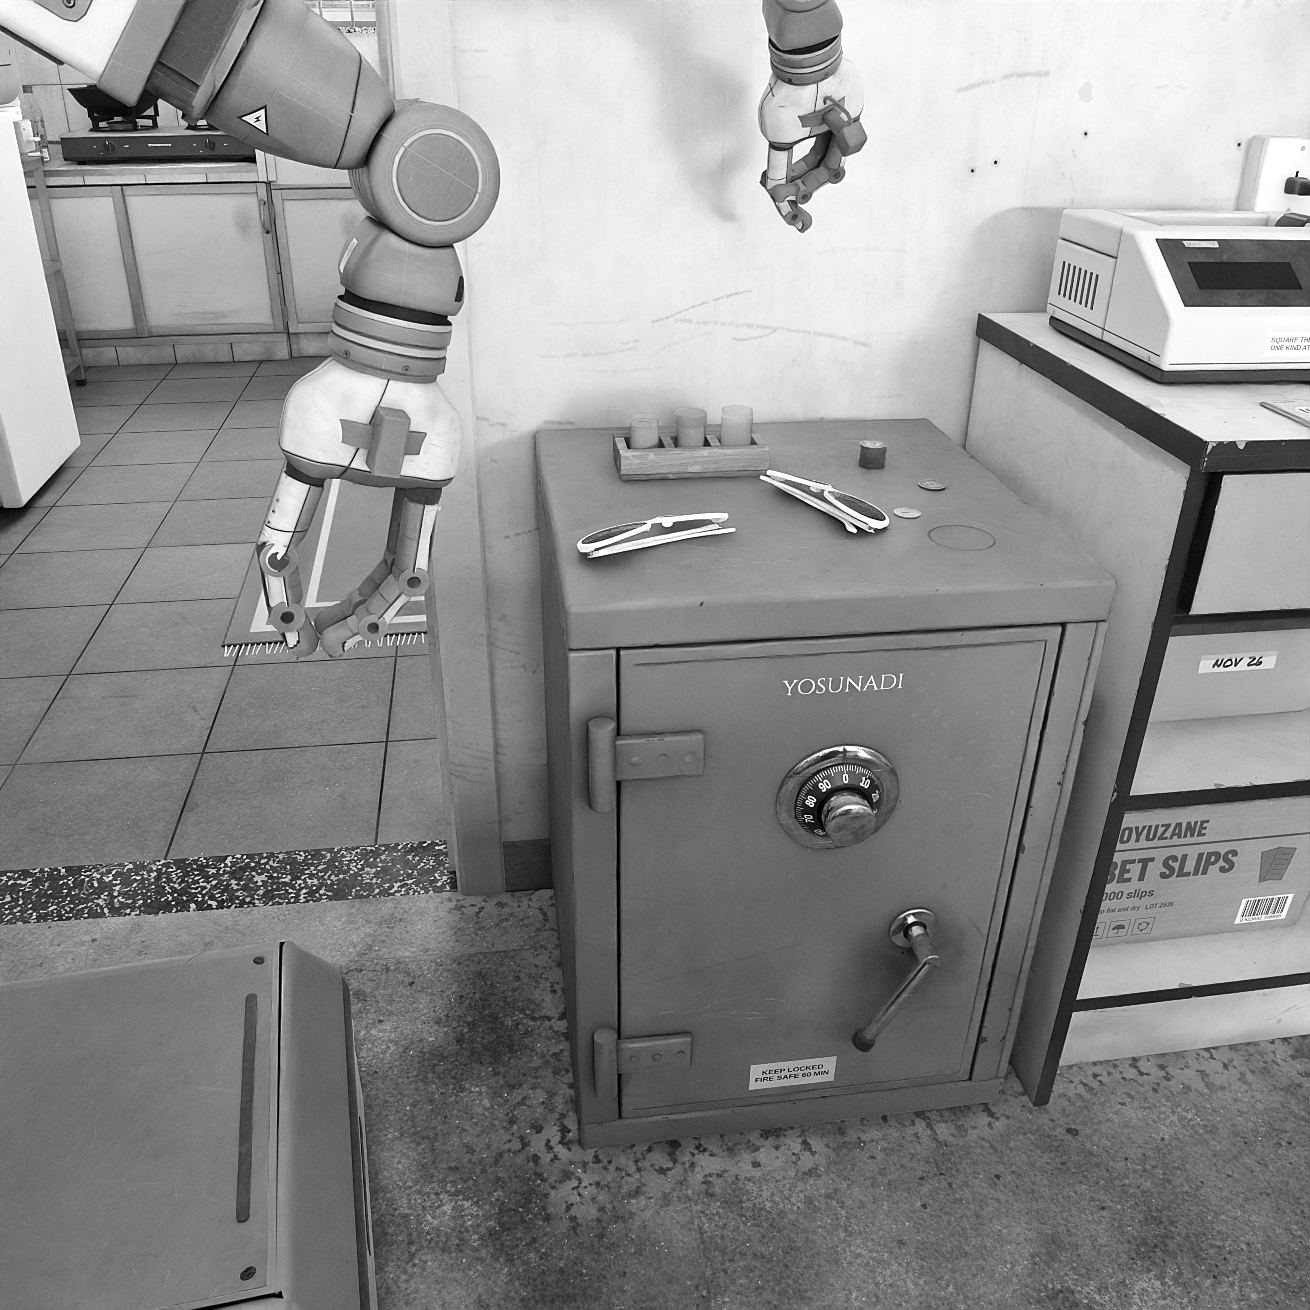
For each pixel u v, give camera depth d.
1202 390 1.027
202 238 3.927
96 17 0.445
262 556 0.602
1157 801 1.118
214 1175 0.894
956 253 1.277
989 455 1.308
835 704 0.971
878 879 1.071
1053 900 1.211
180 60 0.469
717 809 1.006
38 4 0.435
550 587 1.126
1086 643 0.977
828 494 1.032
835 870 1.058
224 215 3.903
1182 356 1.015
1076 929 1.163
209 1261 0.830
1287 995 1.336
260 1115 0.946
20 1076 0.974
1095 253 1.119
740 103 1.172
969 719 0.999
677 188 1.203
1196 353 1.016
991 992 1.165
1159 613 0.989
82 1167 0.897
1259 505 0.933
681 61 1.146
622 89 1.150
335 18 4.253
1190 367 1.021
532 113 1.149
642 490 1.120
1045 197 1.261
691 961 1.086
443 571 1.357
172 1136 0.925
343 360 0.572
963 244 1.273
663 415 1.318
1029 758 1.029
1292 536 0.952
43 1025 1.026
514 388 1.279
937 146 1.219
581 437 1.263
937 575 0.953
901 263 1.274
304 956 1.144
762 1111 1.200
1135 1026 1.321
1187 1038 1.346
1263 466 0.911
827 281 1.272
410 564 0.625
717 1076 1.167
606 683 0.929
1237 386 1.042
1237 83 1.230
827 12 0.887
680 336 1.278
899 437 1.279
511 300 1.234
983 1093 1.239
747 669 0.943
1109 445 1.050
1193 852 1.259
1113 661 1.065
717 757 0.980
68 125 4.196
